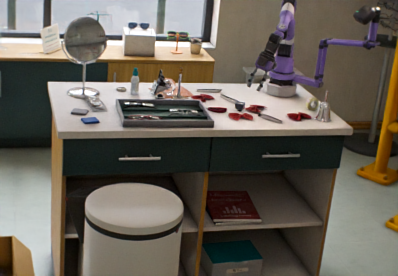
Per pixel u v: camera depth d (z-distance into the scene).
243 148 2.862
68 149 2.673
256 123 2.887
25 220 3.732
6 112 4.440
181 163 2.816
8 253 3.266
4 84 4.373
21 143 4.607
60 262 2.864
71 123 2.703
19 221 3.716
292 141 2.908
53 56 4.420
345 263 3.612
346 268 3.567
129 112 2.857
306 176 3.306
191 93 3.176
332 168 3.008
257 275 3.229
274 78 3.270
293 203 3.286
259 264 3.235
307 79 3.232
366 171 4.676
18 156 4.485
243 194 3.274
